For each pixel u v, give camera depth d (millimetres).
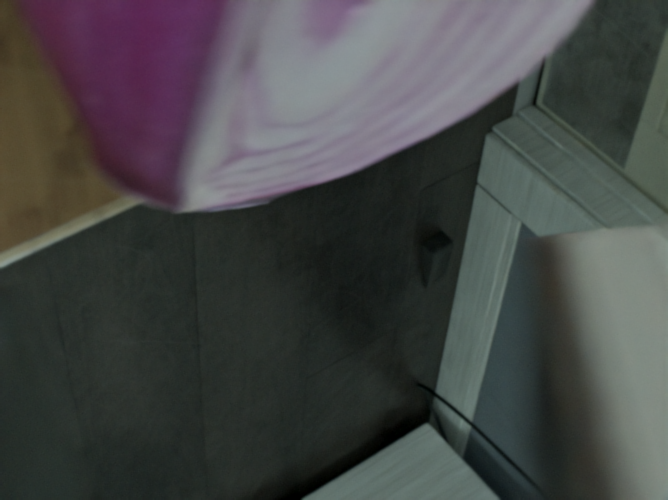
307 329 1768
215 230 1475
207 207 138
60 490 67
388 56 132
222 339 1641
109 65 110
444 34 132
